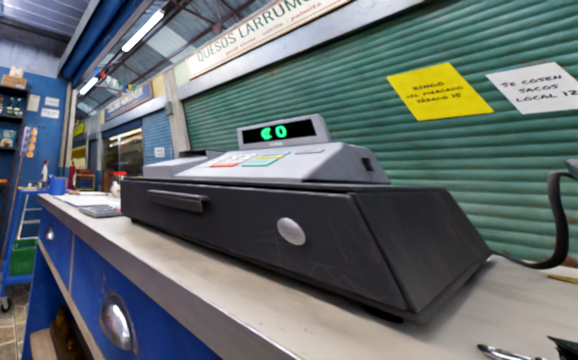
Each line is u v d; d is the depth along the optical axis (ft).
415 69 5.382
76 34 8.738
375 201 0.596
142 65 23.206
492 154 4.305
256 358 0.435
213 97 10.864
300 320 0.485
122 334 0.877
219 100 10.470
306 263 0.593
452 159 4.693
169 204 1.023
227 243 0.799
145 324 0.835
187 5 15.714
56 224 2.262
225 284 0.640
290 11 8.025
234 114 9.591
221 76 10.334
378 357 0.389
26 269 5.347
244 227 0.758
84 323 1.274
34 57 12.001
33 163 9.553
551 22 4.085
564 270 0.834
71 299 1.515
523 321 0.507
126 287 0.989
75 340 2.267
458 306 0.561
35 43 11.989
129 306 0.942
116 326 0.905
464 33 4.872
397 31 5.789
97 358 1.078
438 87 5.023
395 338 0.438
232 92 9.912
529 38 4.227
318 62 7.212
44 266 2.830
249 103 9.072
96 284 1.241
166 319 0.752
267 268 0.702
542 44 4.102
